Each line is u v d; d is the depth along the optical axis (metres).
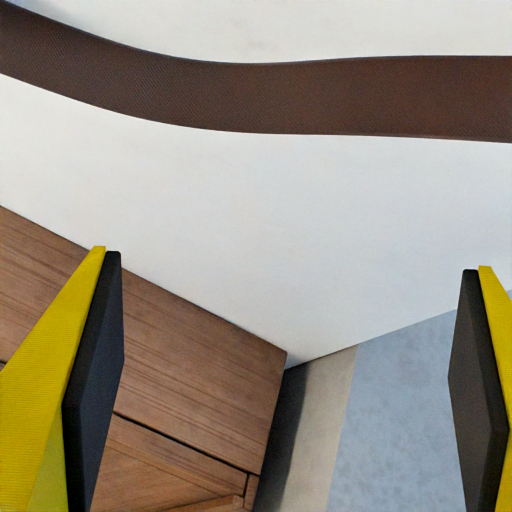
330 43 0.352
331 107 0.351
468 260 0.443
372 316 0.499
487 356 0.140
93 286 0.148
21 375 0.132
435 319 0.561
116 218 0.473
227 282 0.501
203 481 0.506
